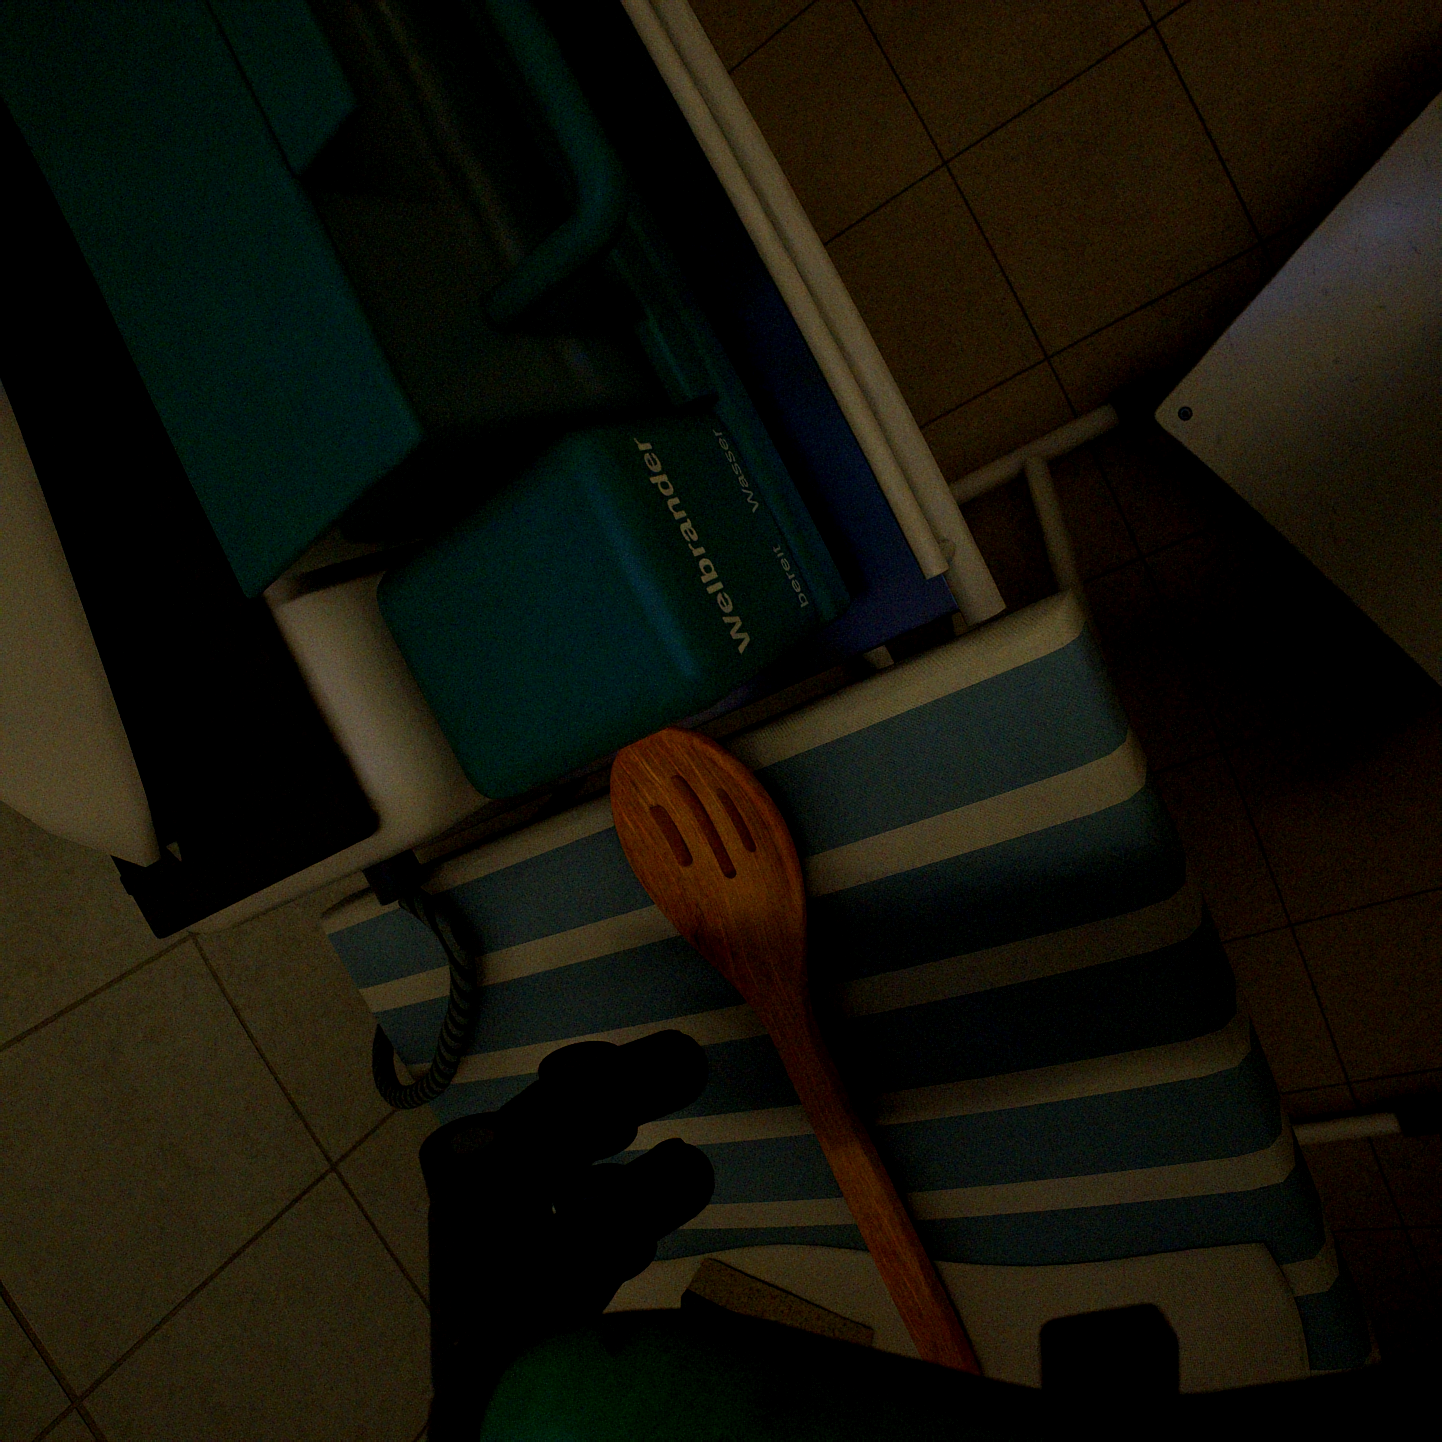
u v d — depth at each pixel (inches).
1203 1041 9.71
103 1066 15.84
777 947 11.30
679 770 11.06
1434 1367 2.65
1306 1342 10.25
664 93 10.38
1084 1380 3.50
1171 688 41.00
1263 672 38.85
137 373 8.72
